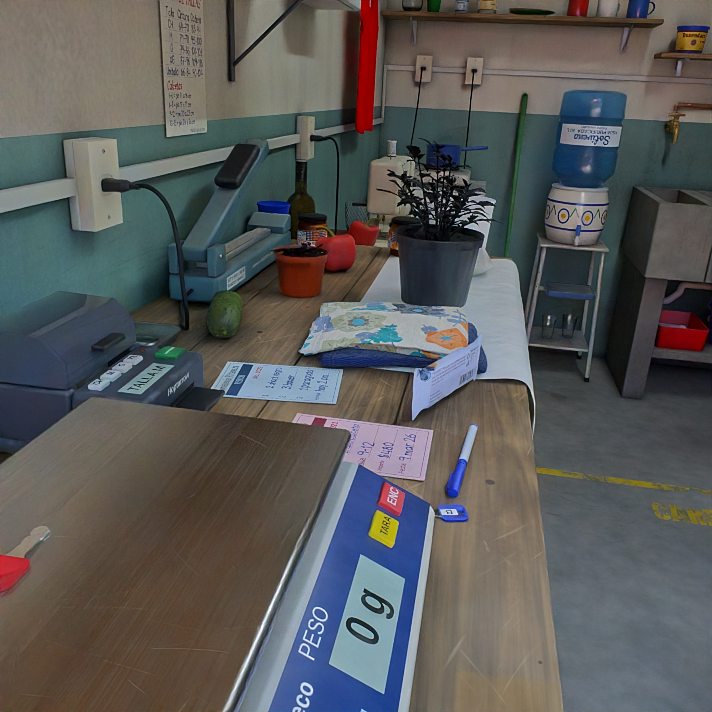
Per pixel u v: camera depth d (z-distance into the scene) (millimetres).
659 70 2994
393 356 876
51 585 343
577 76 3055
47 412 609
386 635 381
